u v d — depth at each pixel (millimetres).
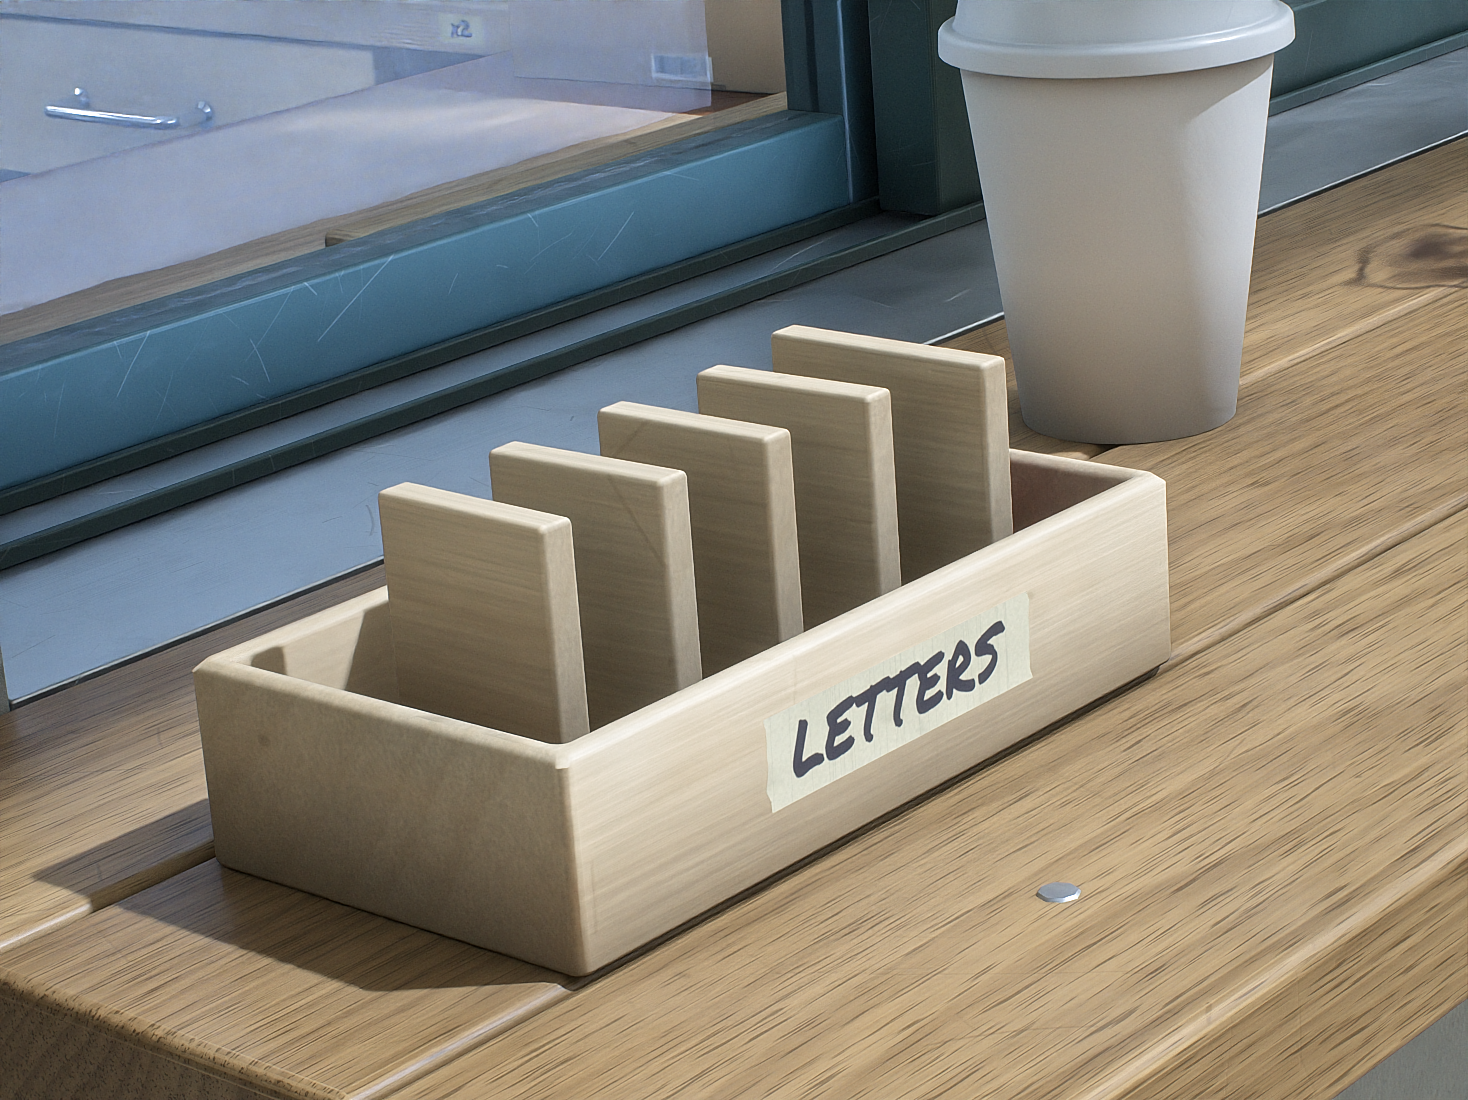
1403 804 709
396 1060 630
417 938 680
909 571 791
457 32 2165
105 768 780
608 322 1129
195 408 1029
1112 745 751
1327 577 850
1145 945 654
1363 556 863
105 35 2400
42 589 905
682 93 1559
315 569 905
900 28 1212
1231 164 937
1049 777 736
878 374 781
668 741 664
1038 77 917
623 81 1588
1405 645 796
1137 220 932
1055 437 970
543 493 717
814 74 1243
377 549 918
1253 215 956
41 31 2444
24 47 2462
